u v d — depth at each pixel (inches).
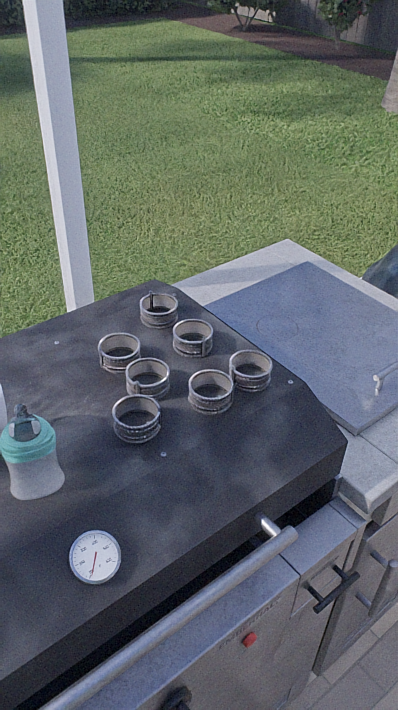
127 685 29.38
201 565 31.46
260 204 149.64
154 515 29.91
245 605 32.76
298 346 46.74
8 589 26.33
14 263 124.67
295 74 249.69
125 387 35.96
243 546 37.57
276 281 54.17
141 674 29.80
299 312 50.40
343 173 166.27
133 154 174.59
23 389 35.59
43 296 115.31
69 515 28.72
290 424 34.96
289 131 192.80
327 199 152.91
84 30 306.14
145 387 34.28
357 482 37.43
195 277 55.97
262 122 199.20
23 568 26.92
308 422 35.41
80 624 26.55
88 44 281.49
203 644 31.04
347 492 38.00
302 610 41.75
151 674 29.81
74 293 52.35
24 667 25.33
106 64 254.10
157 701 29.90
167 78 238.74
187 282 55.24
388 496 38.05
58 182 45.88
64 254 50.54
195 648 30.87
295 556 35.21
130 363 35.76
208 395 35.60
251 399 35.43
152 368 36.57
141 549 28.92
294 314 50.15
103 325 40.81
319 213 146.70
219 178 162.42
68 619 26.49
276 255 59.66
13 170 161.35
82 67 248.20
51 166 45.77
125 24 320.82
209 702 38.95
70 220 48.20
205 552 30.93
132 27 315.28
